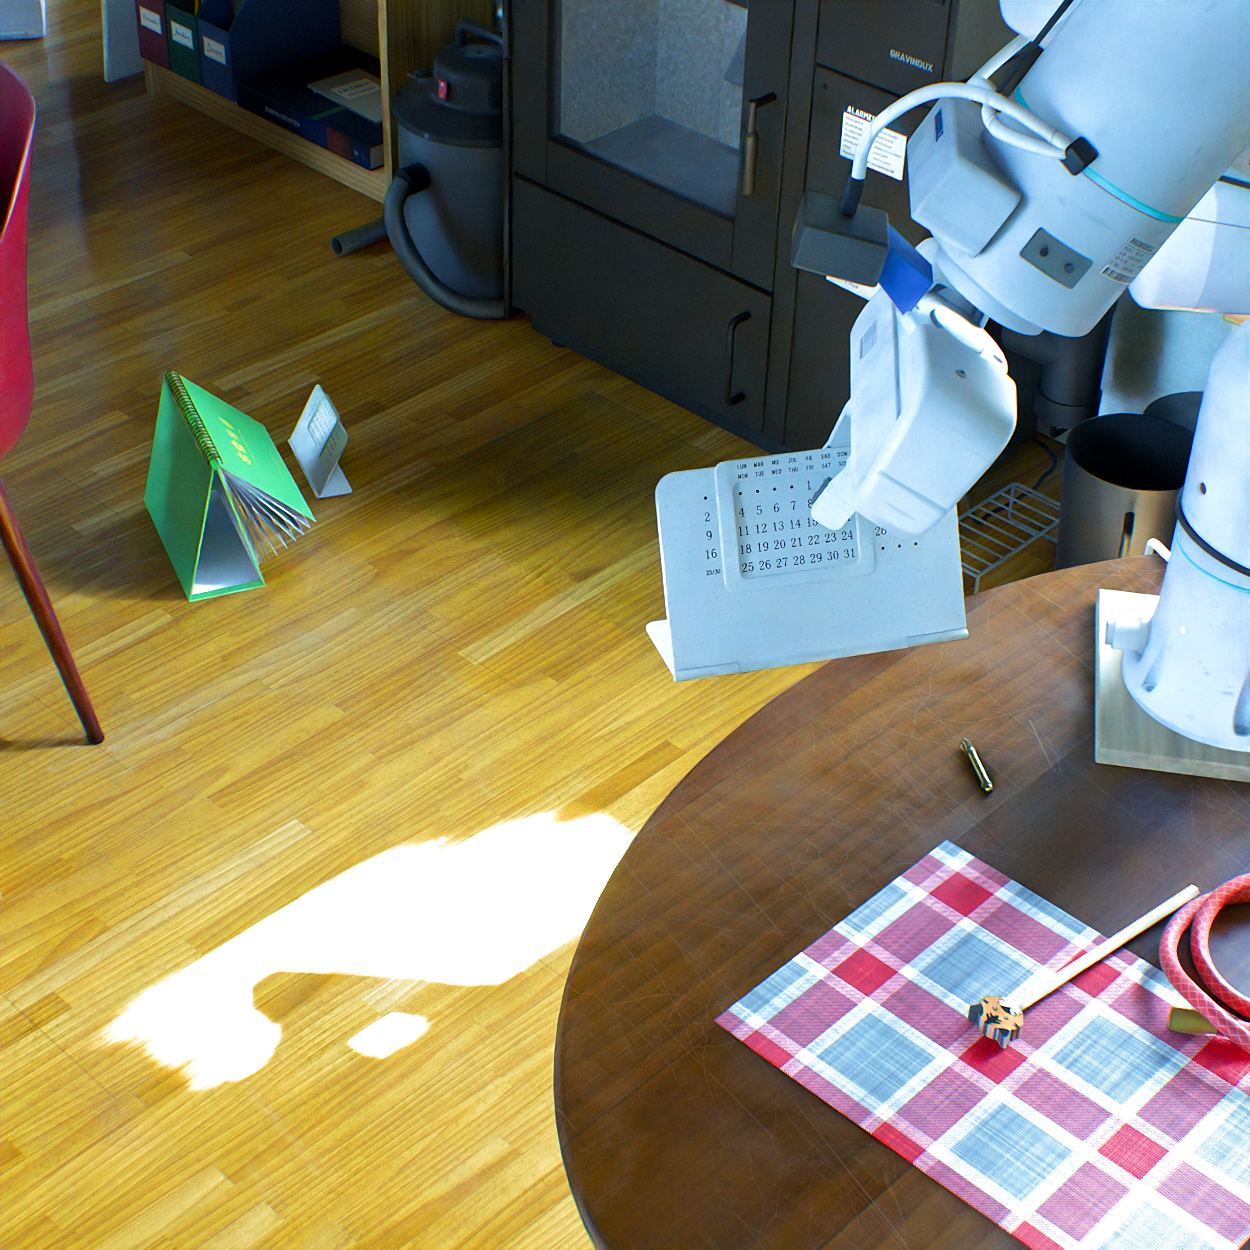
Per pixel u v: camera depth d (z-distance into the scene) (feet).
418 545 10.171
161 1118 7.491
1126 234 3.332
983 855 4.949
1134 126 3.234
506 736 9.117
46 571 9.934
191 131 13.558
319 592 9.865
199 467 9.615
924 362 3.367
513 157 10.997
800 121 9.550
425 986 8.002
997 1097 4.389
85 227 12.534
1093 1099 4.391
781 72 9.511
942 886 4.859
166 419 10.046
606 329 11.011
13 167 7.919
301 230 12.576
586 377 11.388
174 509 9.956
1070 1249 4.104
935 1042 4.499
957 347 3.467
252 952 8.112
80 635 9.573
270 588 9.879
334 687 9.339
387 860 8.516
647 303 10.719
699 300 10.455
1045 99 3.305
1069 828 5.027
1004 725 5.311
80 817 8.660
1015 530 10.398
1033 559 10.216
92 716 8.938
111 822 8.643
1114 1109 4.372
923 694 5.396
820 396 10.155
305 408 10.745
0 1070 7.637
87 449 10.729
